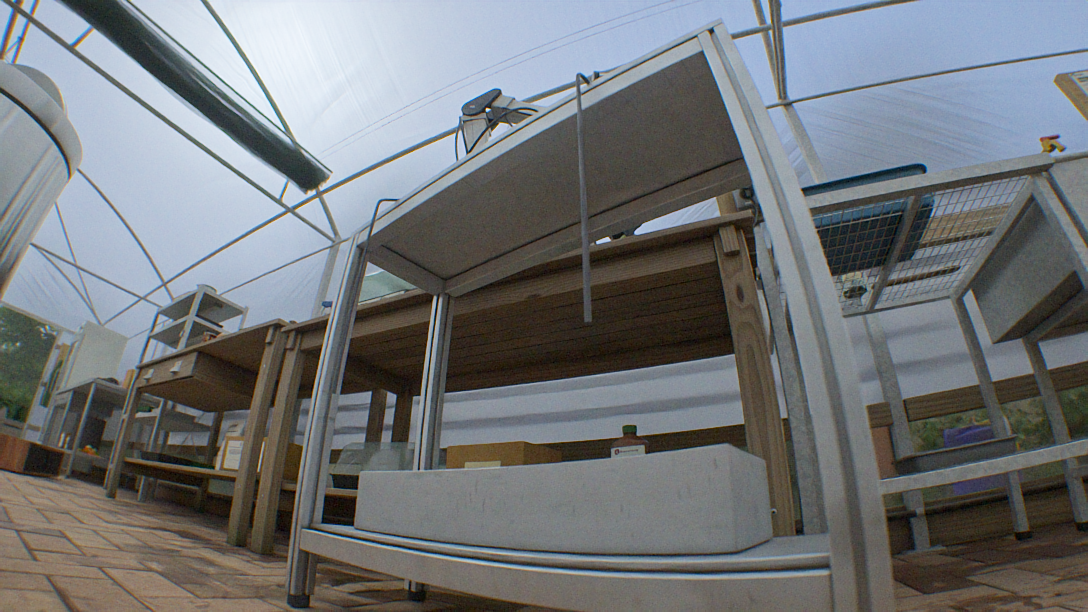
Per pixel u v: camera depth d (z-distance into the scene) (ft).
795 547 1.112
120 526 3.332
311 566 2.143
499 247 3.272
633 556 1.274
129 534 3.078
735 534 1.132
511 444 3.697
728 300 2.844
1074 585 1.215
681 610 0.968
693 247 3.162
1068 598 1.109
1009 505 3.080
